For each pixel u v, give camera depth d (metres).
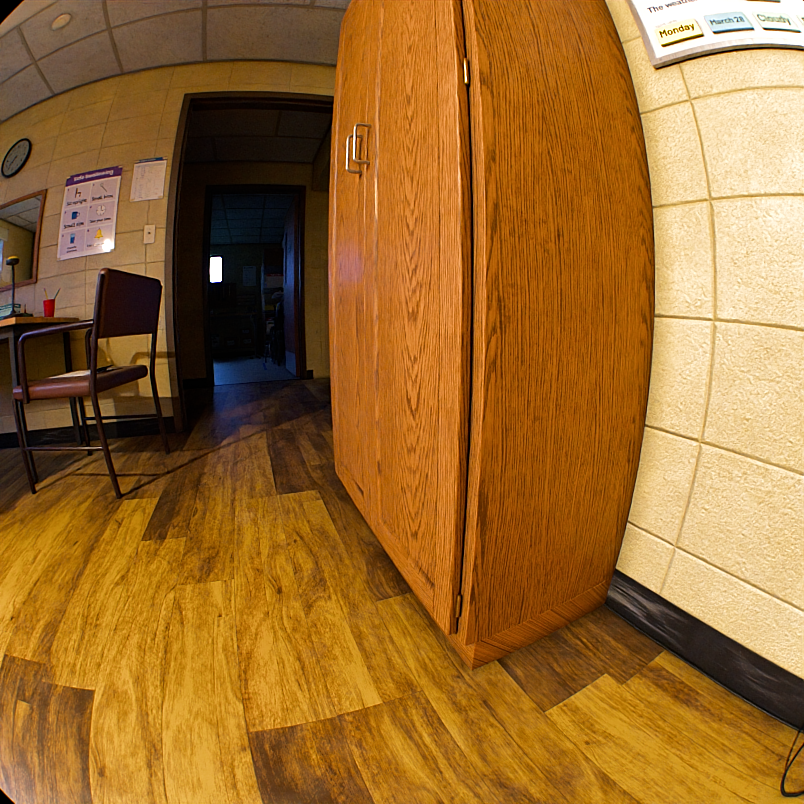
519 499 0.526
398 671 0.582
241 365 5.792
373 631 0.684
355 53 0.800
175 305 1.929
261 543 0.985
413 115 0.525
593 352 0.533
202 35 1.248
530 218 0.443
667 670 0.497
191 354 3.555
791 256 0.331
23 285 1.401
